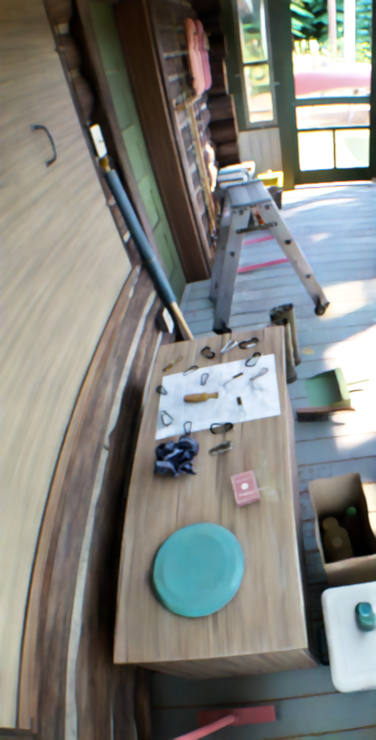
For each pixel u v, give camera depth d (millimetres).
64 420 880
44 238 746
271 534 1043
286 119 2937
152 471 1131
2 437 642
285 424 1229
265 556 1011
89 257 982
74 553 946
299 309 2425
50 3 502
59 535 907
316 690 1343
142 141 1664
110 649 1034
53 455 824
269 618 931
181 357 1388
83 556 1028
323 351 2216
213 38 2052
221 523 1053
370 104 2976
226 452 1171
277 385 1313
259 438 1199
